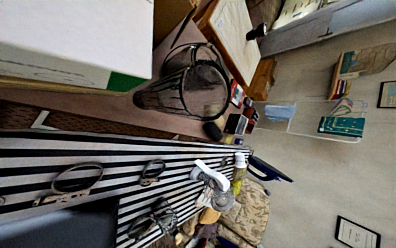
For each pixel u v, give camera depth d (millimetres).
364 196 963
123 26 58
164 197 274
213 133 413
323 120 1180
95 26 51
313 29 1763
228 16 391
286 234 1152
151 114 263
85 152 151
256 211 1115
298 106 1571
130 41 61
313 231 1055
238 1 415
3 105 481
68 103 167
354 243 901
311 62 1709
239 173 611
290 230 1146
